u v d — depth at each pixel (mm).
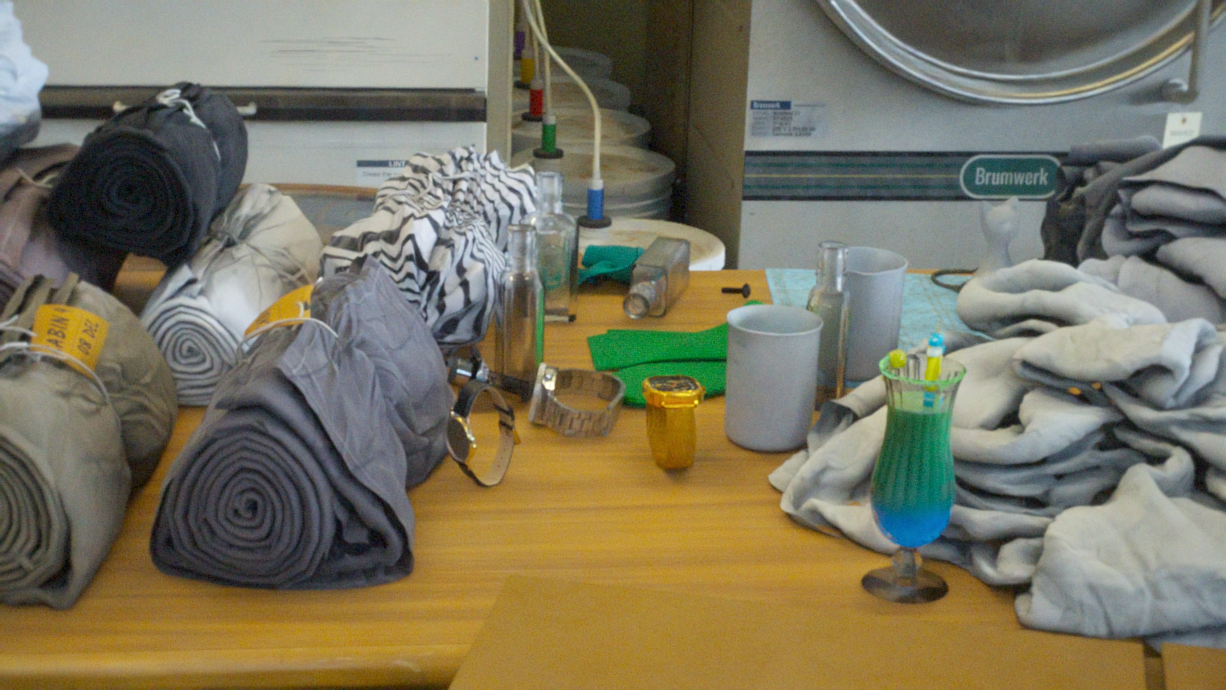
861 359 1784
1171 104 3616
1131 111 3611
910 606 1407
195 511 1380
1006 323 1686
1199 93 3525
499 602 1108
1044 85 3550
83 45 3437
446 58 3513
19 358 1454
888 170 3590
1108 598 1361
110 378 1486
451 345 1766
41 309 1508
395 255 1749
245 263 1793
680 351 1825
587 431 1654
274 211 1971
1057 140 3612
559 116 4530
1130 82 3529
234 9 3447
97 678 1299
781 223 3599
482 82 3533
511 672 1039
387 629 1350
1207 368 1480
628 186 3989
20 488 1342
